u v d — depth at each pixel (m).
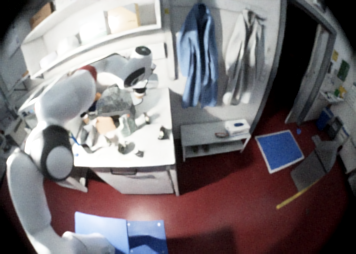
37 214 0.113
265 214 1.051
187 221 1.166
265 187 1.298
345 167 0.819
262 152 1.661
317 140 1.583
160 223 1.151
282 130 1.898
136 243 0.687
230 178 1.475
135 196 1.390
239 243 0.880
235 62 0.955
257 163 1.558
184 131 1.559
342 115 1.161
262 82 1.235
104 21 0.574
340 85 1.007
